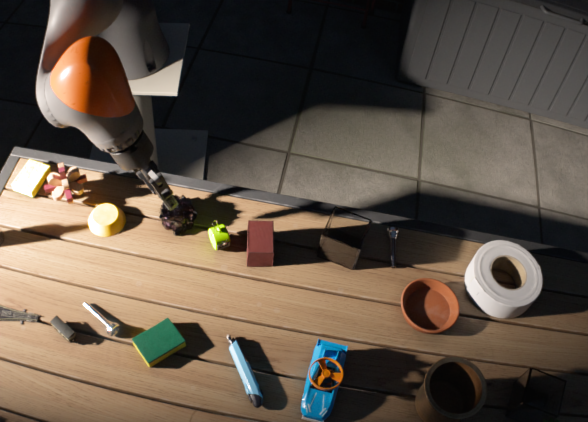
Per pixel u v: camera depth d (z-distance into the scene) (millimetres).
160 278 1172
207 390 1052
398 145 2439
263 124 2433
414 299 1189
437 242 1283
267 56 2679
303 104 2520
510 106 2627
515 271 1230
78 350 1066
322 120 2476
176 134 2344
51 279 1153
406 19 2580
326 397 1032
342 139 2426
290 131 2425
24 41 2622
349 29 2855
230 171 2279
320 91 2576
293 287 1191
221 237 1191
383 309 1180
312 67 2665
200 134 2355
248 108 2477
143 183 1298
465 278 1231
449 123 2547
